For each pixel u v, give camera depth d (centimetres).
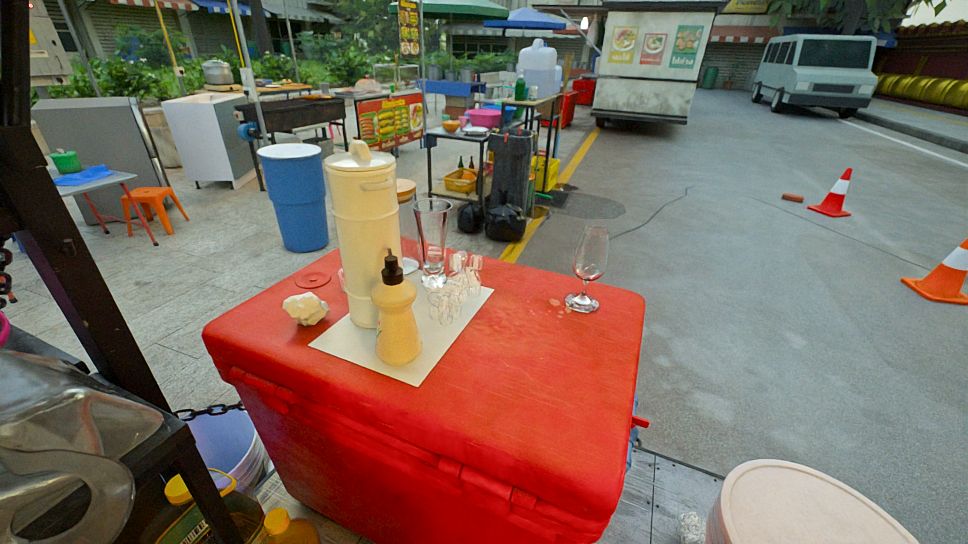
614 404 56.2
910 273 292.0
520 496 49.1
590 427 52.6
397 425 55.0
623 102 697.9
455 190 353.4
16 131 44.6
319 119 407.5
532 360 63.5
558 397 57.0
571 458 48.5
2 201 49.1
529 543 57.8
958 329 232.4
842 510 66.8
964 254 251.3
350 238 60.7
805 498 68.4
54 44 349.1
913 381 193.2
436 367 61.4
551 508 49.6
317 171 268.7
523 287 82.7
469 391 57.4
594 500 45.5
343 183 56.3
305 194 266.5
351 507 79.8
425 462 57.2
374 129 475.4
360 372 59.9
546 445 50.0
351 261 62.8
